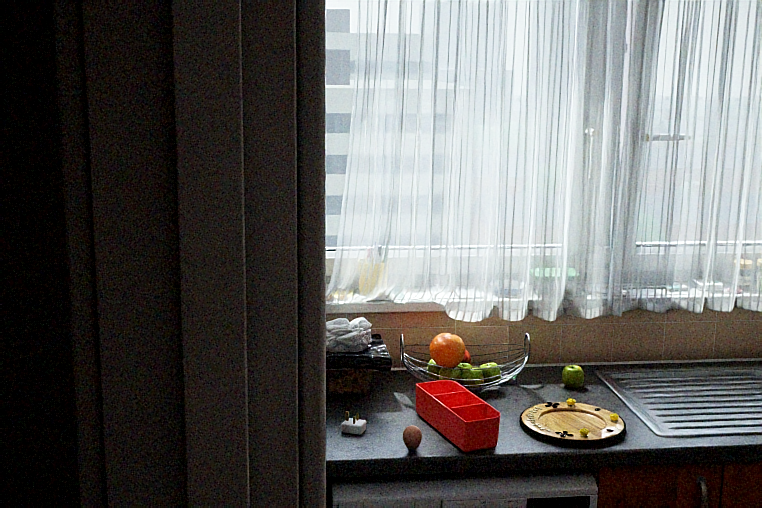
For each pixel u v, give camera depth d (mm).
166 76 471
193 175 471
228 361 493
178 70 460
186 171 470
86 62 466
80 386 505
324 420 527
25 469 1035
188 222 476
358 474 2155
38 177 972
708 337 2838
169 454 513
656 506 2288
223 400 497
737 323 2839
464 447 2184
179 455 513
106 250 486
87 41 464
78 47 470
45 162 970
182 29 456
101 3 461
